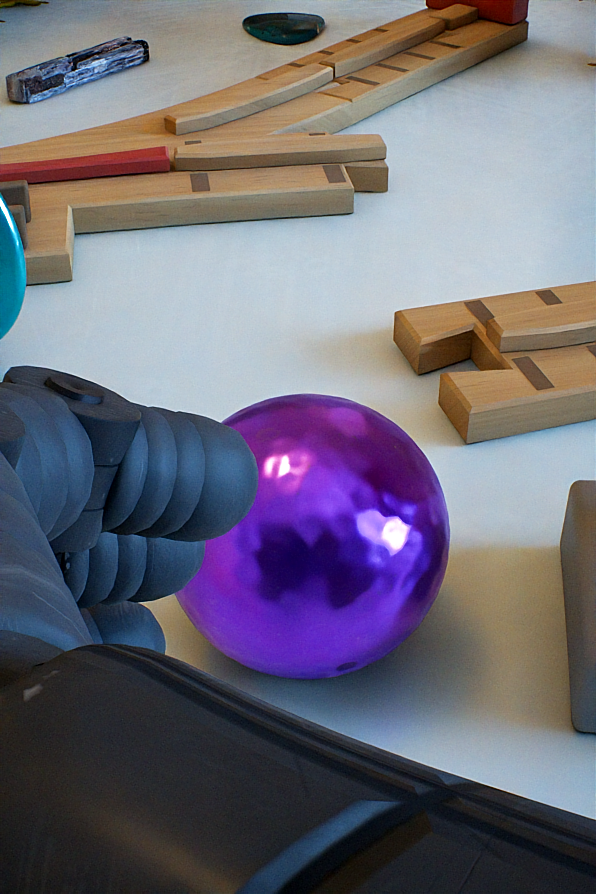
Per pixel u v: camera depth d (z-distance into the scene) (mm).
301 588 156
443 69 397
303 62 390
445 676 181
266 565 156
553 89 396
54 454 76
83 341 262
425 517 163
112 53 407
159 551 106
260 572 156
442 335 246
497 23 431
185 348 259
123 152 314
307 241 300
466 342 250
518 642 187
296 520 155
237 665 184
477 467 224
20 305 240
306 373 250
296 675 167
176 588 110
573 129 365
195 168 314
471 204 318
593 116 375
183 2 487
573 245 298
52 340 262
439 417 237
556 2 491
